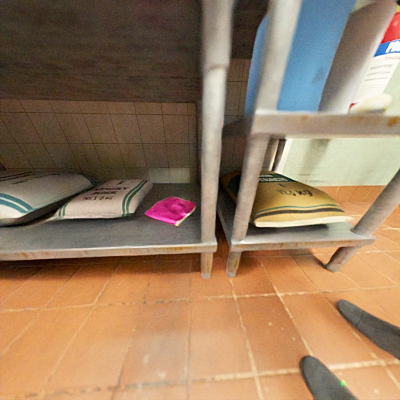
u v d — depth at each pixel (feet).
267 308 1.272
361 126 0.763
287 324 1.161
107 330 1.119
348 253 1.429
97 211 1.486
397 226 2.517
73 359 0.971
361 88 1.937
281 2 0.540
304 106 0.932
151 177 2.898
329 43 0.779
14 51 0.948
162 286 1.460
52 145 2.479
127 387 0.865
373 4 0.882
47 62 1.081
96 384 0.871
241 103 2.318
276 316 1.214
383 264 1.736
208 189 0.936
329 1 0.700
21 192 1.444
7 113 2.205
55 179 1.814
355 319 1.146
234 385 0.871
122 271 1.625
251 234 1.315
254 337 1.084
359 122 0.746
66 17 0.683
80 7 0.631
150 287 1.450
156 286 1.460
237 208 1.090
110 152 2.597
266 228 1.407
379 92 1.898
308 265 1.716
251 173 0.895
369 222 1.238
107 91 1.717
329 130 0.764
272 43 0.600
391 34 1.652
